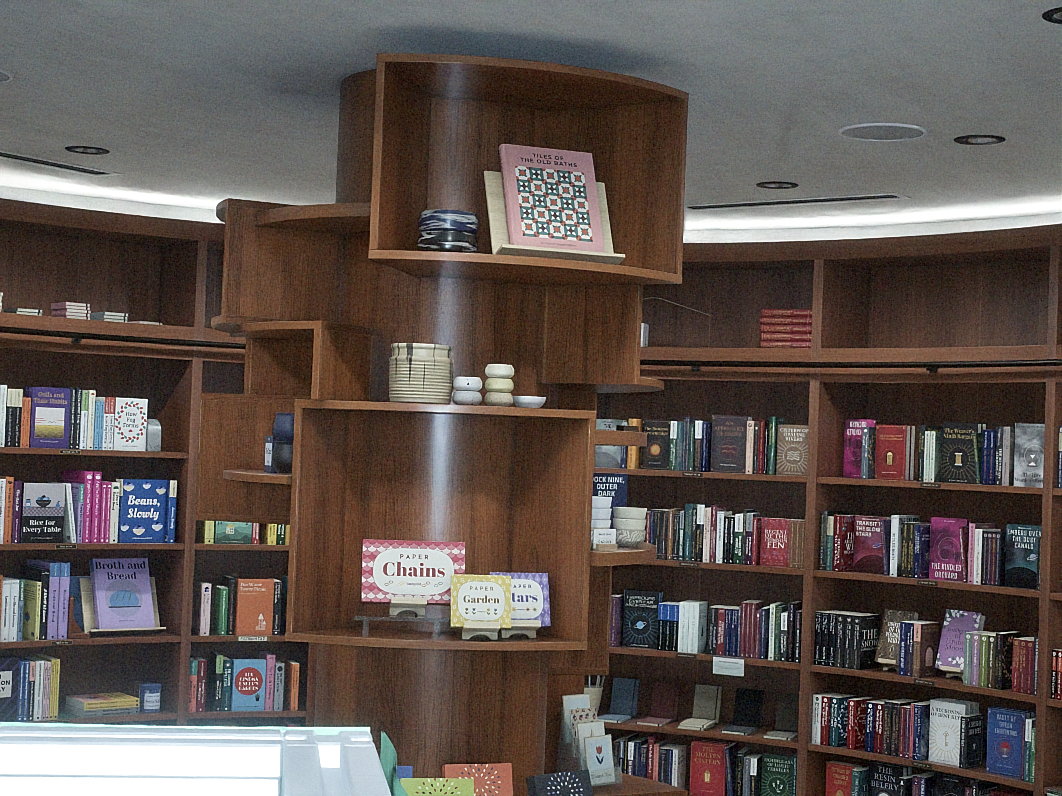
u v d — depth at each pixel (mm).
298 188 6812
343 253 4637
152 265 7386
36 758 723
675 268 4382
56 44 4421
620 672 7600
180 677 7092
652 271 4287
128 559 7162
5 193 7065
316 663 5153
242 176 6552
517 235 4190
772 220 7217
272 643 7544
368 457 4517
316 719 4673
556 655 4886
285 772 683
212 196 7134
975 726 6545
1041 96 4596
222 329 4781
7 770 721
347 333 4375
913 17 3828
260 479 4380
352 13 3983
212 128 5549
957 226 7028
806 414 7337
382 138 4083
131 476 7330
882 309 7173
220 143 5829
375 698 4477
